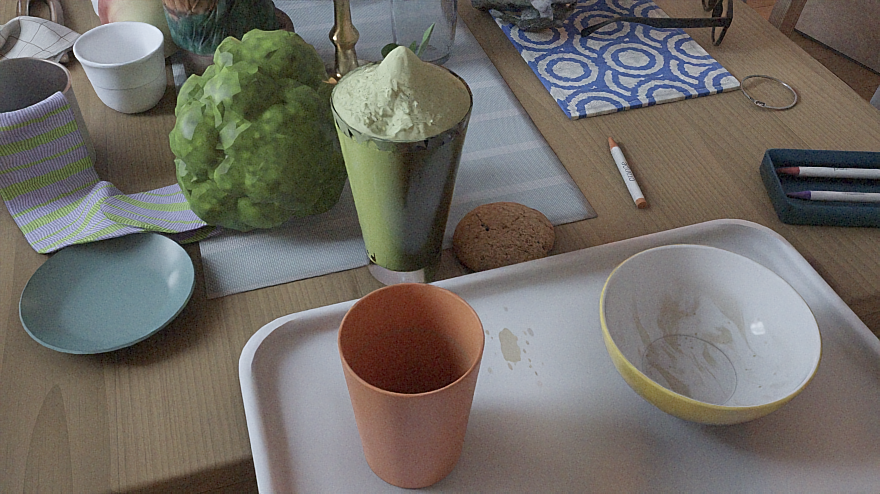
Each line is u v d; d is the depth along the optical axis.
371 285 0.581
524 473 0.457
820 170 0.671
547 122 0.733
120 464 0.473
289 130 0.542
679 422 0.484
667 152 0.704
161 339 0.541
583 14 0.875
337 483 0.450
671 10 0.894
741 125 0.736
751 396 0.479
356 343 0.425
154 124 0.719
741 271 0.509
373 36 0.838
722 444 0.474
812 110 0.756
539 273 0.563
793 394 0.430
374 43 0.828
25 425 0.491
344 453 0.464
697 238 0.594
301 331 0.524
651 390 0.437
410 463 0.424
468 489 0.449
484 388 0.499
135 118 0.725
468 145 0.704
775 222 0.640
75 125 0.619
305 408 0.486
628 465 0.462
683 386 0.495
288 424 0.478
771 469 0.462
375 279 0.586
